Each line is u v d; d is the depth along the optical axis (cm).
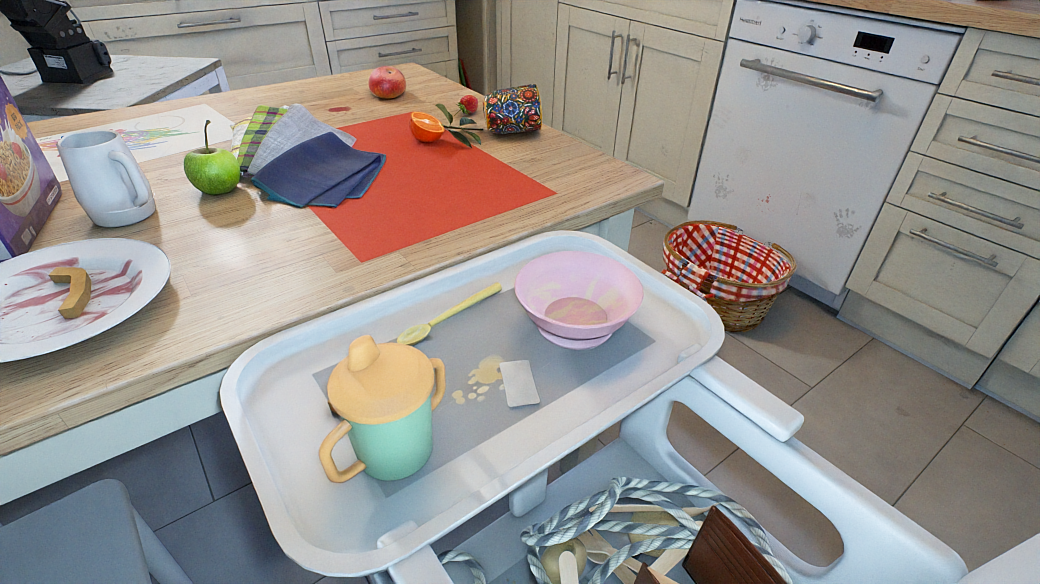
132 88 112.0
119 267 58.3
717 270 186.7
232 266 60.5
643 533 52.8
